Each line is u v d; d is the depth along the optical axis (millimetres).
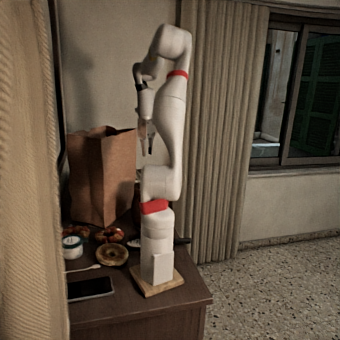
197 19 1667
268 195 2390
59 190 1302
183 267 866
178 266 869
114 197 1104
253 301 1890
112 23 1653
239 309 1818
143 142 1181
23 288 293
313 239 2697
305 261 2350
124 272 831
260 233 2500
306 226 2635
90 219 1096
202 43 1704
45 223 314
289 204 2488
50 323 344
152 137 1218
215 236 2189
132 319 693
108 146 998
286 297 1937
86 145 1015
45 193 309
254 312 1798
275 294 1962
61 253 344
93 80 1722
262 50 1849
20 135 269
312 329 1693
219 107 1868
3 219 230
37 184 297
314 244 2612
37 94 281
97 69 1709
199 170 1969
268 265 2279
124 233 1040
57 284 345
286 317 1768
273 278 2126
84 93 1731
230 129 1947
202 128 1877
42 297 323
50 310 340
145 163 1986
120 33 1682
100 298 728
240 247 2470
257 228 2472
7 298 276
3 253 260
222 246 2245
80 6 1581
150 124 1167
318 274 2191
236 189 2106
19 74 260
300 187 2462
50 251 327
